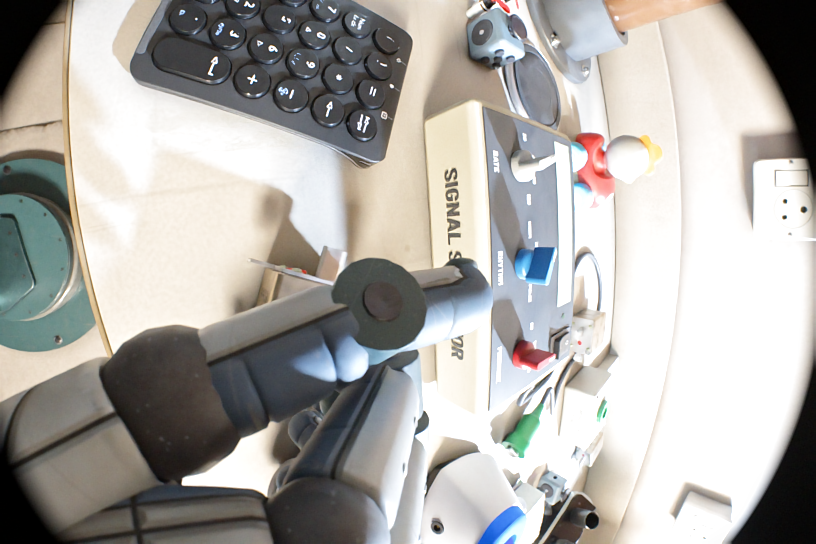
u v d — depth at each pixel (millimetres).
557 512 356
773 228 223
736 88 237
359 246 166
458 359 179
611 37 239
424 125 175
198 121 113
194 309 121
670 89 296
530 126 170
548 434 344
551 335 207
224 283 128
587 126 335
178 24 93
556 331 211
